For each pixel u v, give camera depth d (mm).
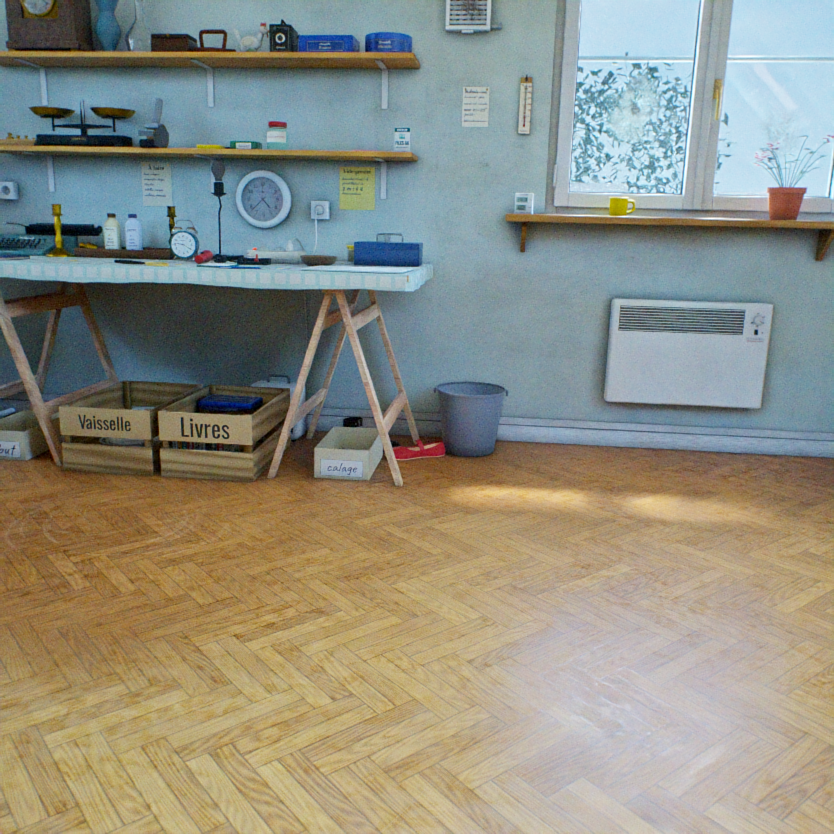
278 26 3027
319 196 3327
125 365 3597
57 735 1434
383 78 3187
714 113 3097
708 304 3164
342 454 2878
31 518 2452
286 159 3307
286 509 2582
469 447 3202
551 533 2437
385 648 1755
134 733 1445
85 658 1686
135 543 2284
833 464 3240
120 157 3382
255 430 2841
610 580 2122
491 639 1804
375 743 1434
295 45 3059
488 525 2489
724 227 3178
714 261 3212
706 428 3362
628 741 1458
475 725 1493
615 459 3233
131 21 3249
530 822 1254
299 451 3234
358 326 2832
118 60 3151
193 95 3289
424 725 1489
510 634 1829
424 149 3237
